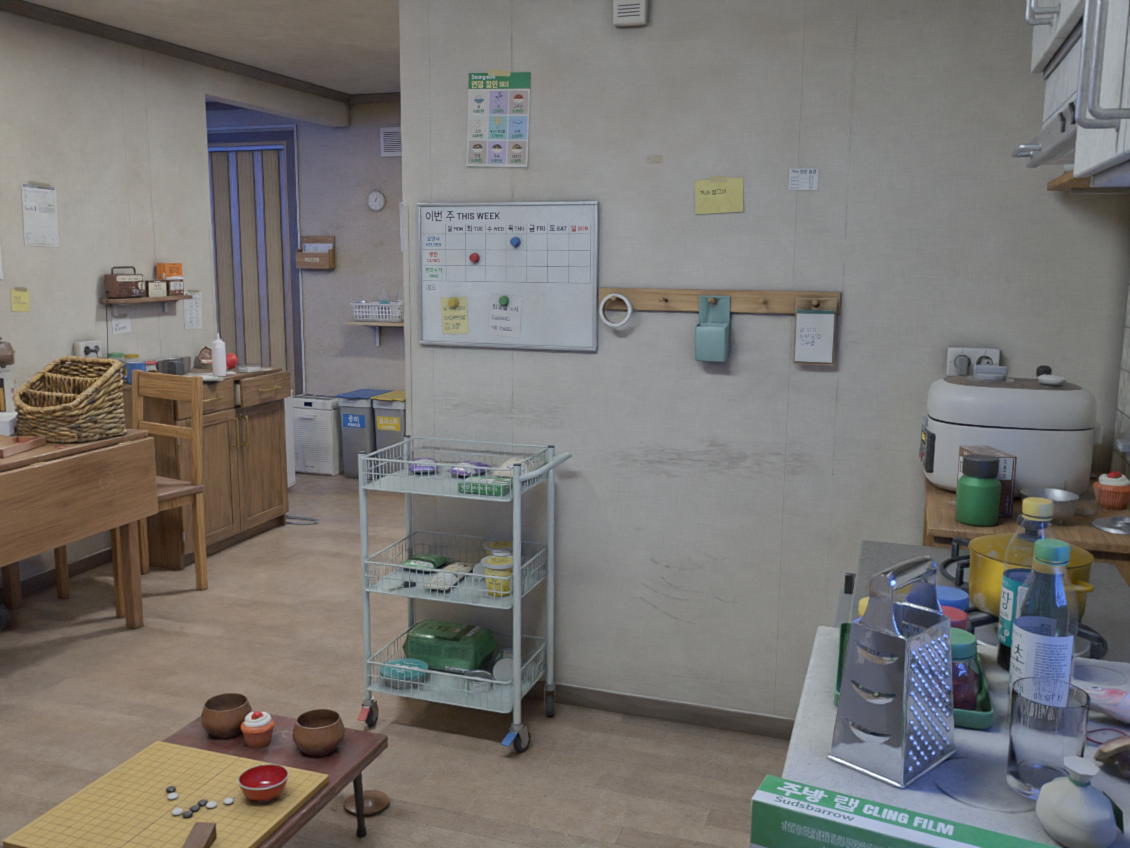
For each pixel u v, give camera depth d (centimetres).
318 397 621.7
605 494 293.6
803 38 256.9
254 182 652.3
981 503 196.2
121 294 431.9
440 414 307.3
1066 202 243.1
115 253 438.2
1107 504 211.5
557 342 289.9
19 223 390.0
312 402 613.9
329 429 612.9
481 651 295.3
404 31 292.2
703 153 269.5
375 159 610.4
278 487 496.6
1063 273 245.6
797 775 100.8
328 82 561.8
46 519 316.0
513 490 264.6
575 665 305.2
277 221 650.0
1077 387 218.9
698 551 286.9
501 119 286.5
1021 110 243.2
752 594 283.6
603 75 275.2
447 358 303.7
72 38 409.1
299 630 366.5
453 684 289.7
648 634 295.8
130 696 311.5
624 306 281.7
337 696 312.3
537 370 294.7
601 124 277.4
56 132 404.2
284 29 428.1
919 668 99.3
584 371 290.0
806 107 259.2
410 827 241.5
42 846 188.3
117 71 433.1
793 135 261.3
